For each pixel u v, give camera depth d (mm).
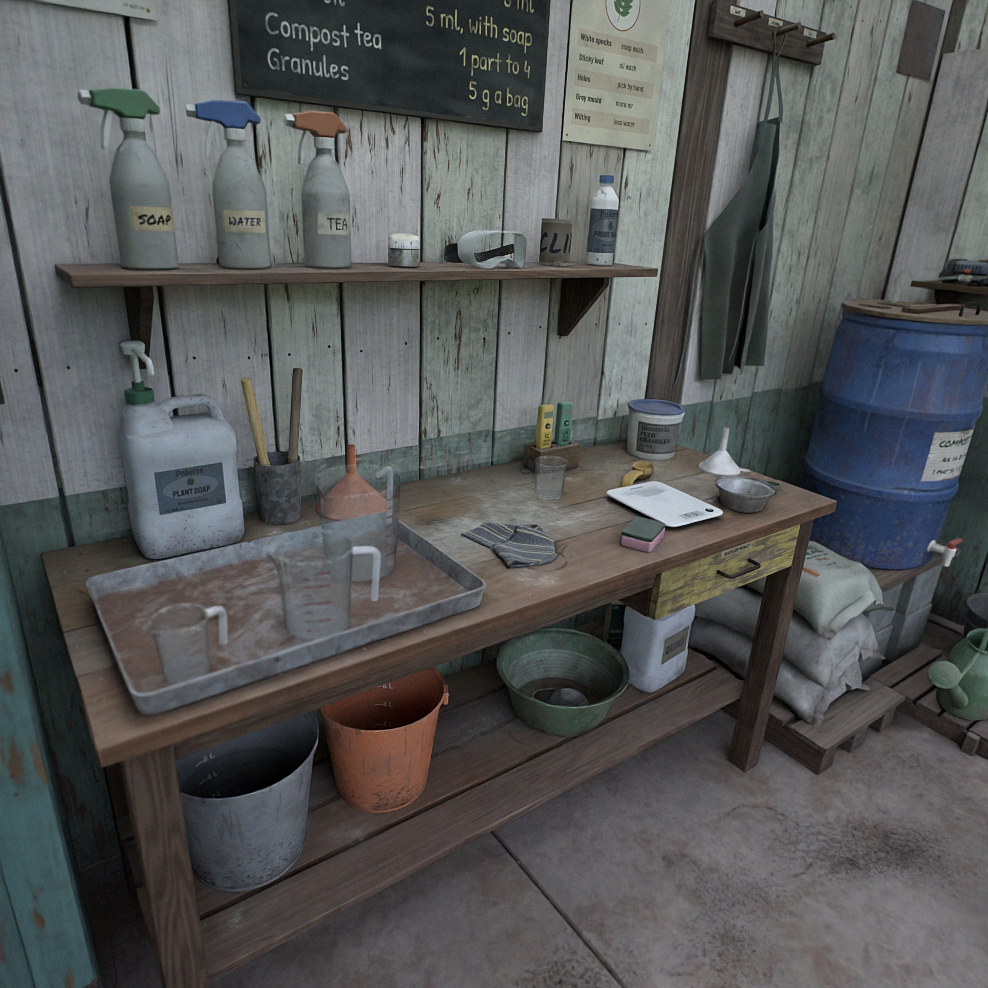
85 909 1282
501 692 1931
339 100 1343
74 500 1322
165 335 1348
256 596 1190
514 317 1761
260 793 1235
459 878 1655
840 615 1986
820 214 2333
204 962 1099
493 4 1453
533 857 1717
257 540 1302
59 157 1143
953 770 2060
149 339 1231
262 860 1325
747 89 1961
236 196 1183
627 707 1897
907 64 2333
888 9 2191
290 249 1398
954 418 2121
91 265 1178
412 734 1456
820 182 2278
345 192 1288
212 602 1166
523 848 1740
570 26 1593
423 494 1649
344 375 1562
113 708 923
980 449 2548
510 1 1472
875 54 2226
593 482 1772
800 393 2614
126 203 1103
